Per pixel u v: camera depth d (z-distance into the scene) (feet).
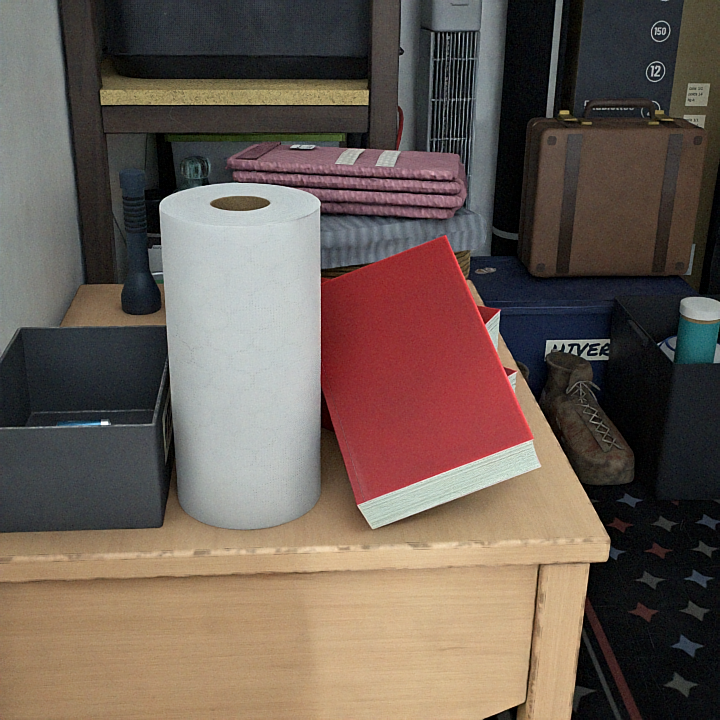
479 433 2.387
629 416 6.897
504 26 8.420
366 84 4.147
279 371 2.343
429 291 2.634
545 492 2.662
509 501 2.619
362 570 2.456
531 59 8.019
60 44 3.893
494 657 2.635
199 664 2.570
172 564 2.401
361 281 2.707
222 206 2.399
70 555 2.378
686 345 6.192
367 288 2.690
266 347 2.306
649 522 6.270
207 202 2.343
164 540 2.436
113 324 3.680
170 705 2.614
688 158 7.394
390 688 2.648
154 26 4.103
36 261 3.439
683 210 7.547
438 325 2.572
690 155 7.386
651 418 6.480
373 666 2.615
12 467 2.386
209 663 2.571
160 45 4.118
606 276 7.801
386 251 3.338
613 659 5.117
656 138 7.317
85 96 3.940
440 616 2.570
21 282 3.231
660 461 6.372
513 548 2.458
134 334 2.932
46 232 3.597
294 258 2.267
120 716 2.615
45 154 3.604
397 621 2.565
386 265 2.713
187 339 2.328
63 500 2.430
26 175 3.322
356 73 4.240
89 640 2.515
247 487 2.435
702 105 8.174
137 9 4.066
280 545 2.424
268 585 2.492
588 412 6.792
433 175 3.277
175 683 2.588
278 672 2.599
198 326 2.294
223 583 2.480
